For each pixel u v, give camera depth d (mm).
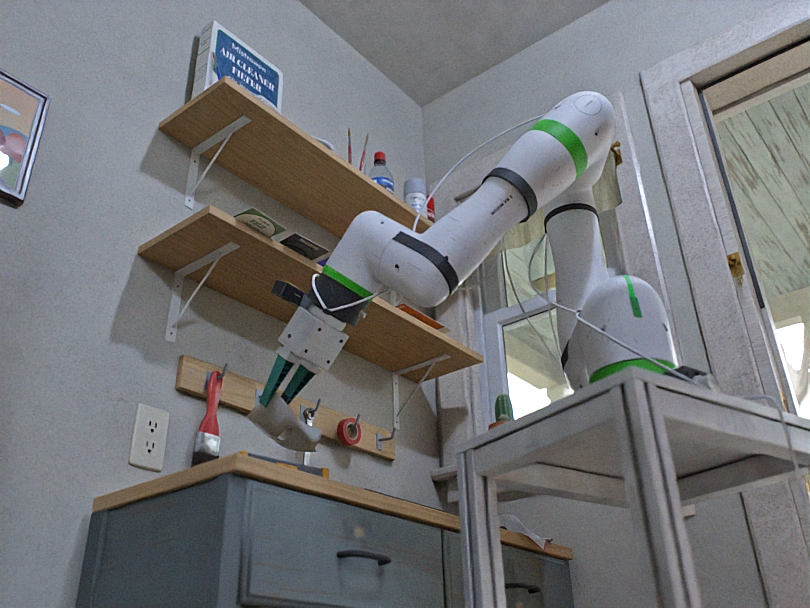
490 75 2556
